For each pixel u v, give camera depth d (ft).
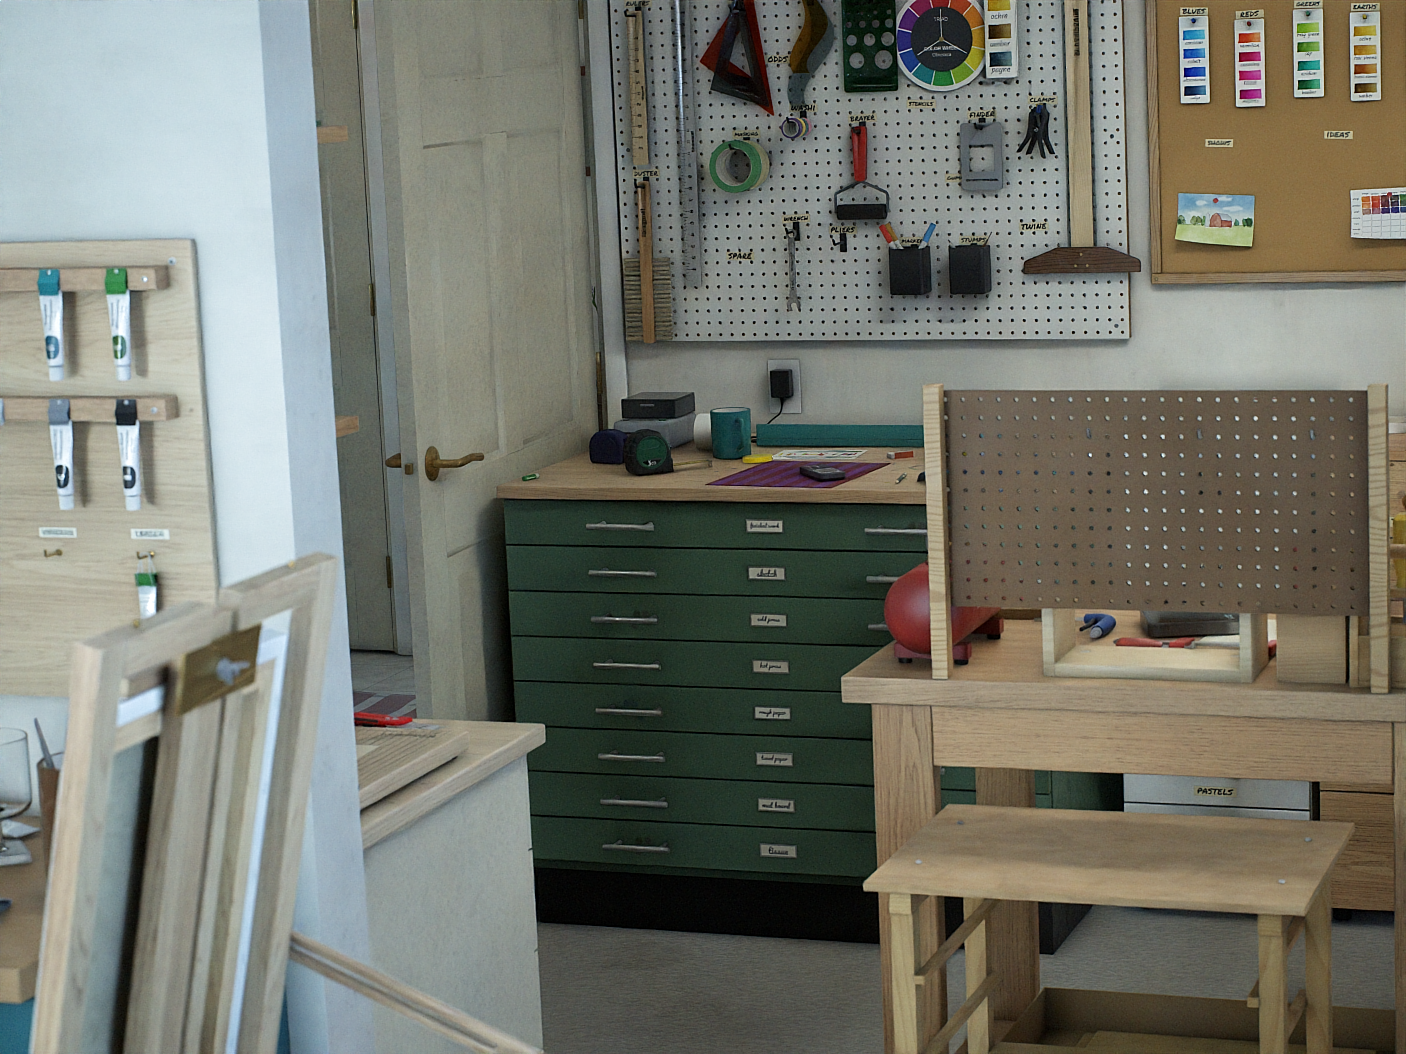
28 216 11.847
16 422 11.970
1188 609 13.958
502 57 20.400
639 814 19.863
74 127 11.714
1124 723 14.080
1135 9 20.317
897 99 20.970
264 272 11.541
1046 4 20.434
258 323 11.585
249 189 11.504
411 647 29.195
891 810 14.540
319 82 28.591
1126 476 13.953
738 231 21.434
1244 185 20.221
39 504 11.996
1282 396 13.651
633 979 19.096
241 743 8.198
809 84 21.082
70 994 7.371
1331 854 13.075
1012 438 14.105
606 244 21.828
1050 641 14.256
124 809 7.690
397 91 18.728
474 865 13.822
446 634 19.518
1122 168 20.444
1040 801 18.921
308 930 11.953
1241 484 13.779
